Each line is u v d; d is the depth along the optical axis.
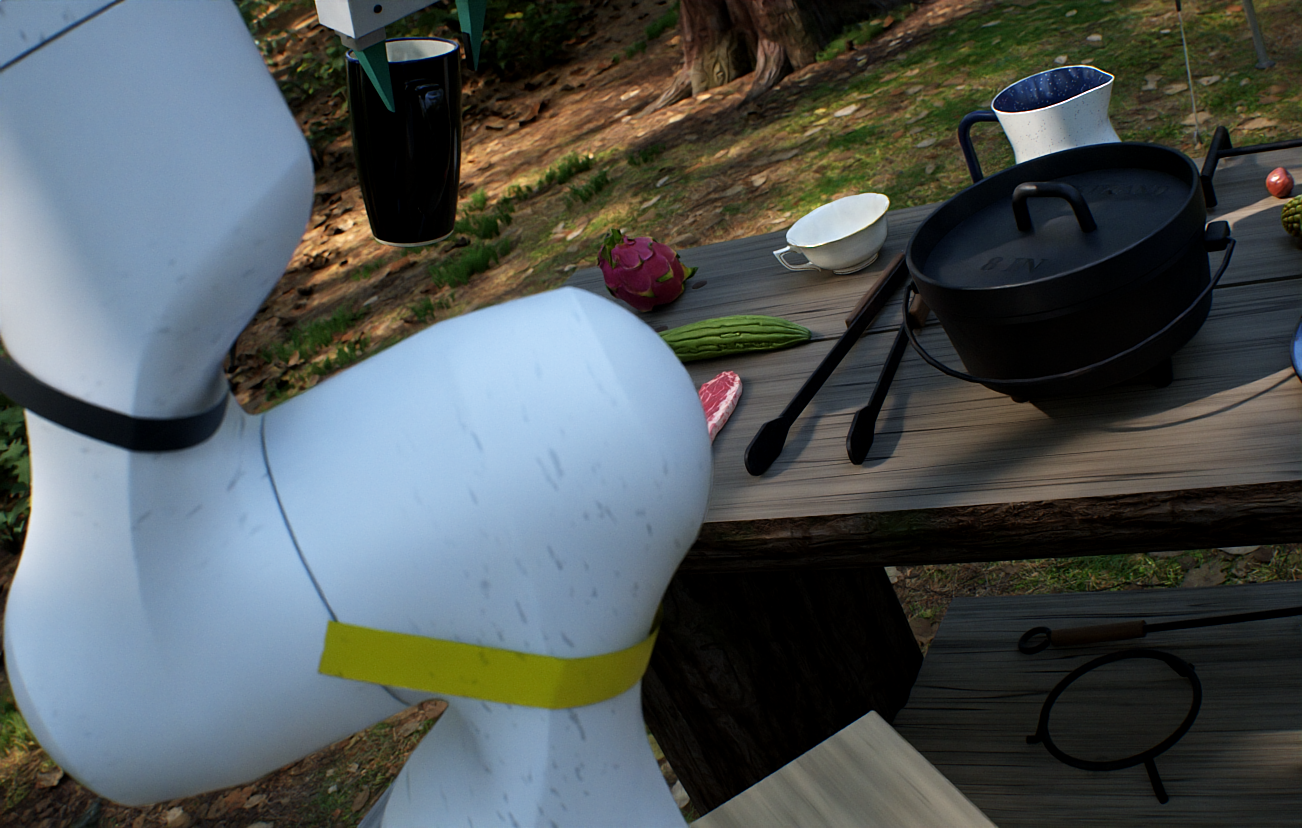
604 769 0.474
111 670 0.416
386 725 2.556
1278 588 1.409
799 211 3.968
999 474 0.995
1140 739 1.321
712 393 1.277
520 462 0.421
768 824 0.769
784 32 5.333
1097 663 1.380
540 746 0.451
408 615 0.424
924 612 2.198
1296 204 1.069
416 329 4.490
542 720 0.448
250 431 0.446
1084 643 1.470
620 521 0.433
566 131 5.993
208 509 0.411
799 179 4.209
